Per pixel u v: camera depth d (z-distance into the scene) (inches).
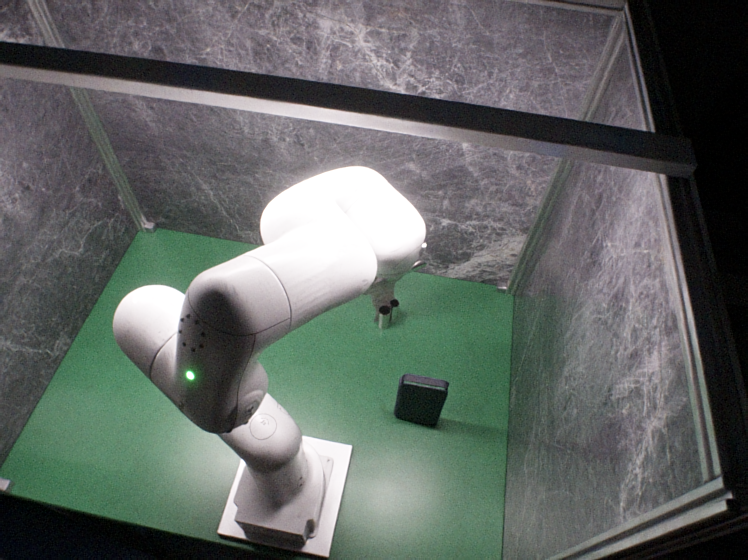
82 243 38.62
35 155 32.40
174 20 29.59
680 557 62.20
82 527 61.77
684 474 14.08
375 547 32.16
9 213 31.15
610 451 19.18
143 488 33.58
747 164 54.21
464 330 41.43
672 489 14.54
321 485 30.85
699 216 15.83
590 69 27.51
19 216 31.99
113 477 33.89
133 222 45.01
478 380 38.98
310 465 31.39
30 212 32.85
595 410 21.37
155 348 17.95
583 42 26.42
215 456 34.98
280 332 16.83
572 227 29.53
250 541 31.87
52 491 33.19
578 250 27.64
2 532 60.96
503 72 28.59
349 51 29.27
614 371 20.14
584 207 27.86
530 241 37.92
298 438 25.29
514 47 27.34
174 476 34.11
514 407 36.18
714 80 52.22
